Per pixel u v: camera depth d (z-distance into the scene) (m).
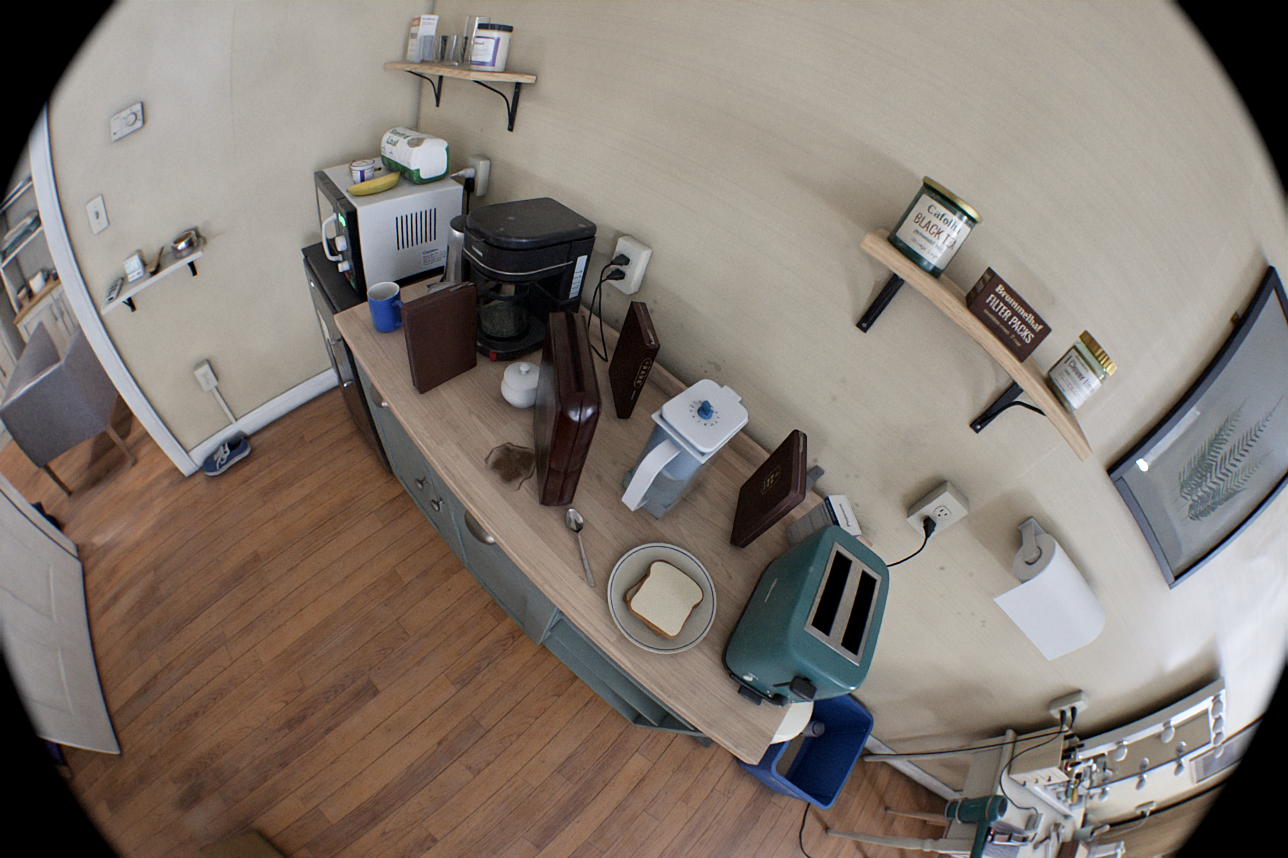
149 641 0.541
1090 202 0.261
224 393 1.048
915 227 0.377
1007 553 0.581
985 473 0.565
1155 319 0.243
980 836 0.405
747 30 0.438
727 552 0.709
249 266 0.890
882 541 0.785
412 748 0.856
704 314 0.810
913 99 0.366
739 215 0.651
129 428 0.892
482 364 0.815
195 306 0.763
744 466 0.860
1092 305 0.326
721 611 0.630
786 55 0.434
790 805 1.016
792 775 1.096
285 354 1.244
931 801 1.036
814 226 0.579
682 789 1.010
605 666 0.942
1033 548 0.474
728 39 0.465
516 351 0.827
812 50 0.407
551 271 0.728
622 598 0.589
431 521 1.220
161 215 0.473
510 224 0.642
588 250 0.764
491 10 0.646
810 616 0.465
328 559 1.127
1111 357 0.328
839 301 0.619
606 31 0.562
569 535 0.640
